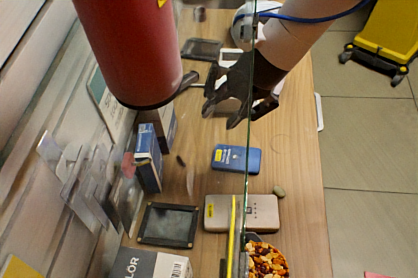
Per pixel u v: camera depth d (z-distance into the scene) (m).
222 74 0.575
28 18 0.358
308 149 0.750
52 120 0.405
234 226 0.243
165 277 0.531
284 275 0.562
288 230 0.645
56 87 0.410
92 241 0.524
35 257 0.388
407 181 1.694
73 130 0.452
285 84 0.869
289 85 0.867
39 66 0.377
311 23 0.477
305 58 0.922
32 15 0.364
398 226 1.564
